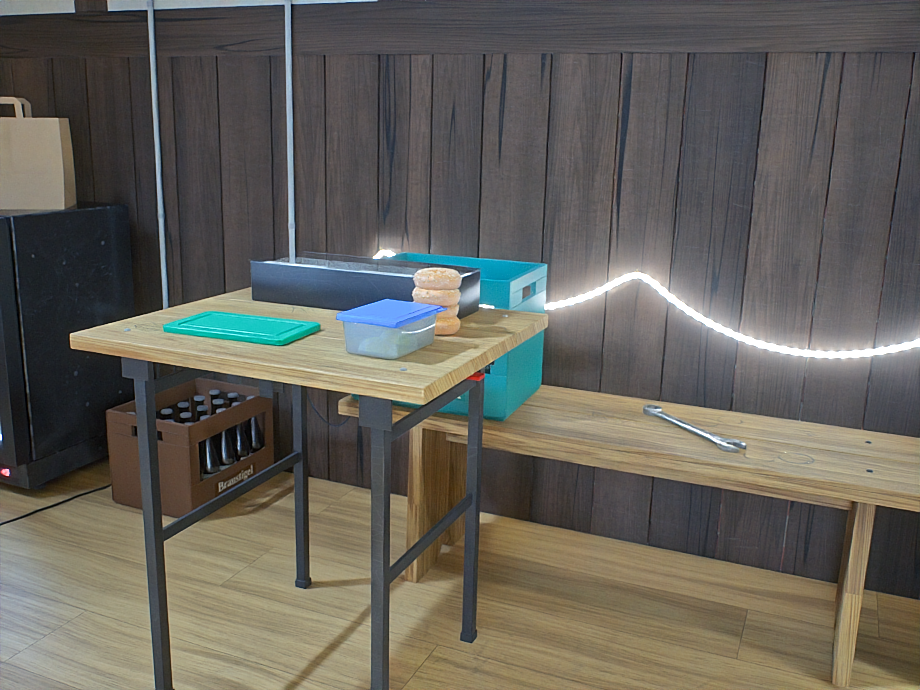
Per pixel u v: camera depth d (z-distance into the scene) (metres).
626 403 2.228
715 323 2.245
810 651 1.975
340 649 1.941
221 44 2.665
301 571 2.180
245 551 2.370
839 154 2.064
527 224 2.405
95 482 2.788
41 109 3.004
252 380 2.888
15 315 2.545
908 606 2.173
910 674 1.897
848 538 1.941
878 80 2.000
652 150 2.233
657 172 2.240
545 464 2.535
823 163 2.082
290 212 2.671
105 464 2.934
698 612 2.126
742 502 2.330
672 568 2.337
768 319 2.206
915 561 2.189
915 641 2.022
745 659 1.940
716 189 2.190
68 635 1.963
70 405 2.759
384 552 1.506
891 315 2.093
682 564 2.360
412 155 2.496
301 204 2.673
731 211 2.187
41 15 2.916
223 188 2.774
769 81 2.090
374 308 1.514
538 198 2.377
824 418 2.203
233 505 2.650
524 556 2.383
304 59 2.566
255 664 1.879
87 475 2.841
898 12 1.956
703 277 2.247
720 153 2.168
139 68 2.806
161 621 1.702
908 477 1.791
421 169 2.494
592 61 2.244
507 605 2.137
